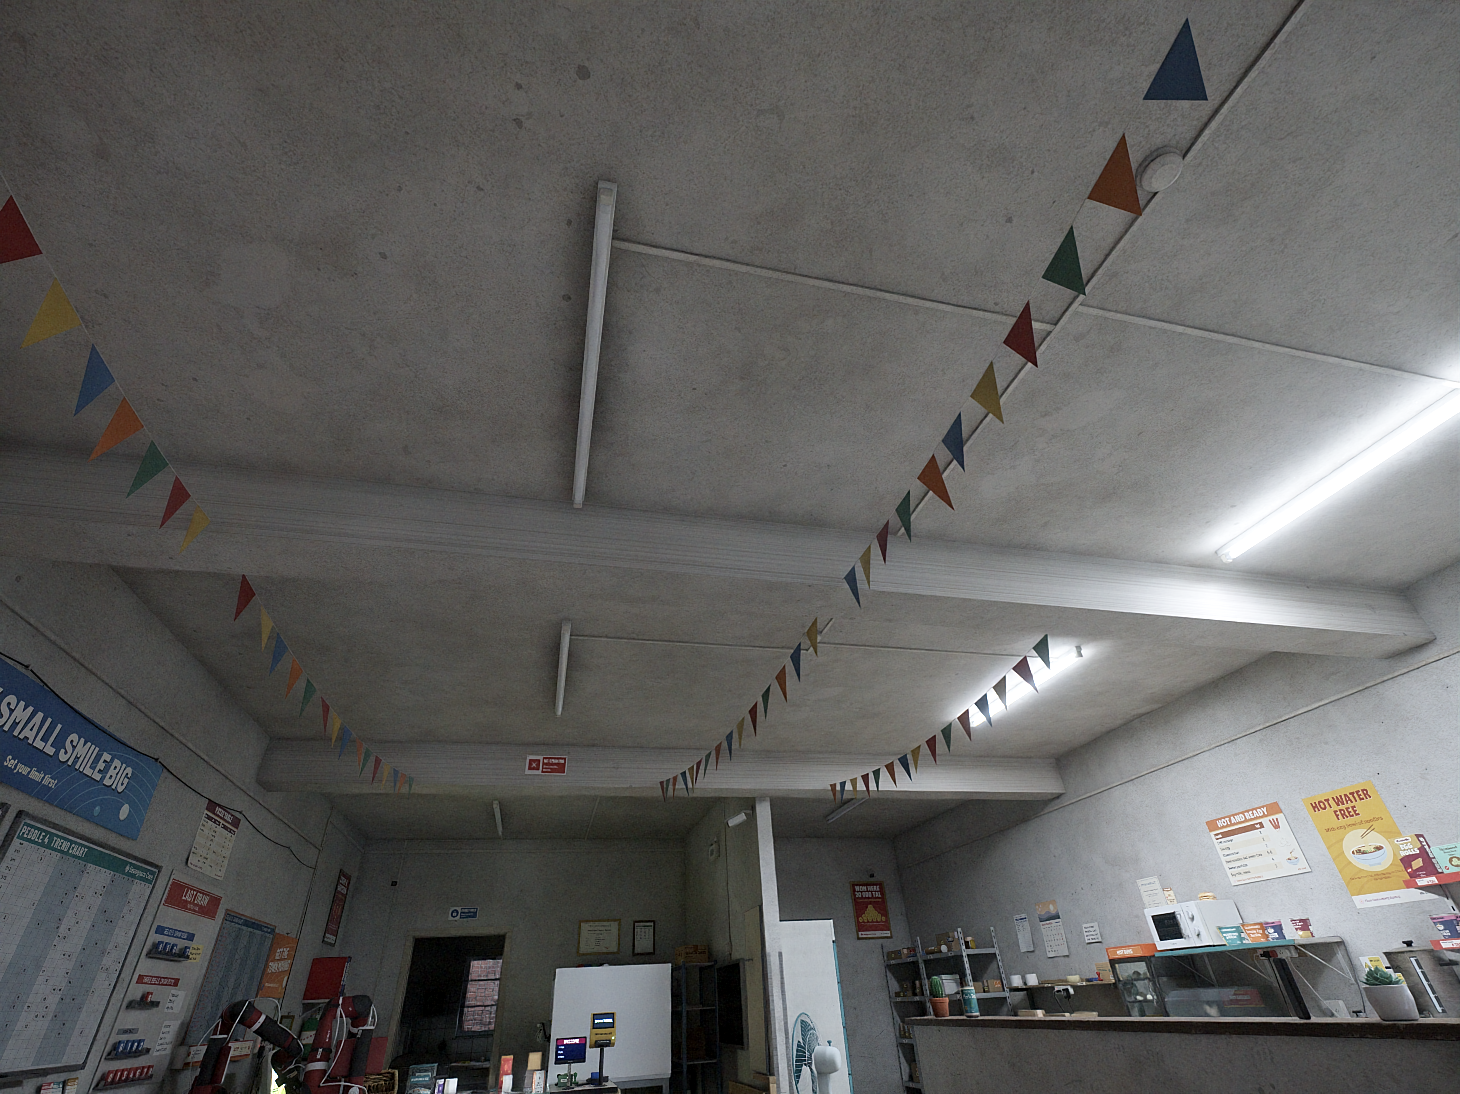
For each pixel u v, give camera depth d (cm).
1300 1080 162.4
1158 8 140.7
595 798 643.4
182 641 346.4
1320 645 349.2
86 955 294.8
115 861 308.7
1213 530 308.0
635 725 482.6
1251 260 191.8
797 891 816.1
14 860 249.6
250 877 456.7
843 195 170.4
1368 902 367.2
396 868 731.4
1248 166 169.4
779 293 193.2
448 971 981.0
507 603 330.8
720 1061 573.0
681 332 202.7
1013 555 309.1
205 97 145.5
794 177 166.1
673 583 265.6
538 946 722.1
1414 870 329.8
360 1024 381.7
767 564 272.4
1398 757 360.4
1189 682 466.8
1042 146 162.9
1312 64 150.9
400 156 157.5
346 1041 363.7
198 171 157.9
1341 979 376.2
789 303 196.1
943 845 766.8
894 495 274.4
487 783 483.7
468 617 340.4
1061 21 141.8
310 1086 349.3
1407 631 346.6
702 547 269.4
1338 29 145.5
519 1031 677.7
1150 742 512.3
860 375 220.3
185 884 372.5
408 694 416.8
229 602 317.2
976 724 498.4
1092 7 140.0
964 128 158.6
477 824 706.7
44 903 266.8
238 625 335.6
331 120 150.5
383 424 227.8
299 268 179.4
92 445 229.0
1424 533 319.3
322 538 232.7
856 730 516.0
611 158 160.2
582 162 160.6
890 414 235.9
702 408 229.0
